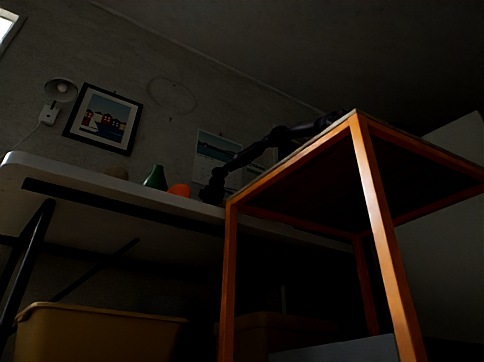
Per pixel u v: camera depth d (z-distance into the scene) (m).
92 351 0.855
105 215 1.192
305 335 1.168
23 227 1.272
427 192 1.169
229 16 2.445
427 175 1.084
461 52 2.688
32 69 1.861
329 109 3.199
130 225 1.257
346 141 0.948
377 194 0.719
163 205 1.133
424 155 0.960
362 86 2.972
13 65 1.814
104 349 0.870
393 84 2.953
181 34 2.563
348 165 1.041
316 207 1.256
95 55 2.140
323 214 1.301
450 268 2.278
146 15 2.440
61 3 2.203
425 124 3.365
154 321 0.953
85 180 1.018
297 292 4.282
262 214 1.250
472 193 1.127
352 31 2.540
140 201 1.112
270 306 1.916
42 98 1.809
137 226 1.263
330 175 1.085
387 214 0.701
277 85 2.964
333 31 2.540
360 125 0.830
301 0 2.349
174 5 2.379
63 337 0.835
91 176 1.033
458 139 2.585
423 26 2.506
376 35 2.567
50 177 0.998
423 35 2.567
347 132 0.881
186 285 1.721
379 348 0.685
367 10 2.407
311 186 1.139
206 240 1.367
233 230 1.150
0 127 1.622
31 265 0.928
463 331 2.088
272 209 1.269
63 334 0.837
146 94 2.203
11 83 1.759
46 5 2.131
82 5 2.292
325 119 1.367
